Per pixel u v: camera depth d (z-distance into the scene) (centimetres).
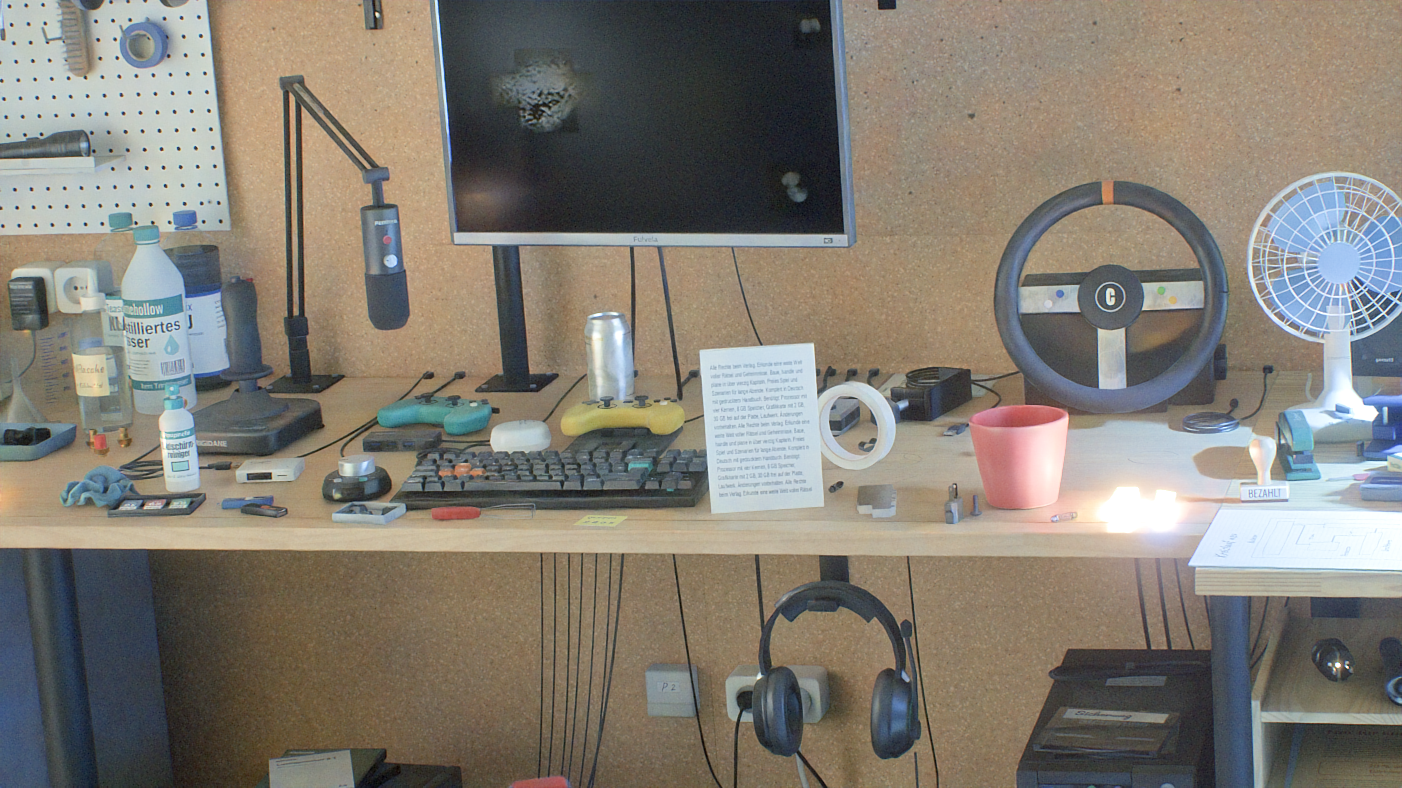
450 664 449.1
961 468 370.8
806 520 353.8
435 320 437.2
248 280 406.7
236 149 439.0
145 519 374.4
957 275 416.1
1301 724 362.8
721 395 356.1
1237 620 331.1
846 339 422.2
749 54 384.9
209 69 434.8
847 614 431.4
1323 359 406.0
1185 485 356.8
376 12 428.1
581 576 429.9
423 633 449.1
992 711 429.2
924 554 346.7
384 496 377.0
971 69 409.1
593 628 429.7
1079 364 392.5
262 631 455.8
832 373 420.7
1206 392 390.4
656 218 394.8
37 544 375.7
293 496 380.0
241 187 440.2
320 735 457.3
